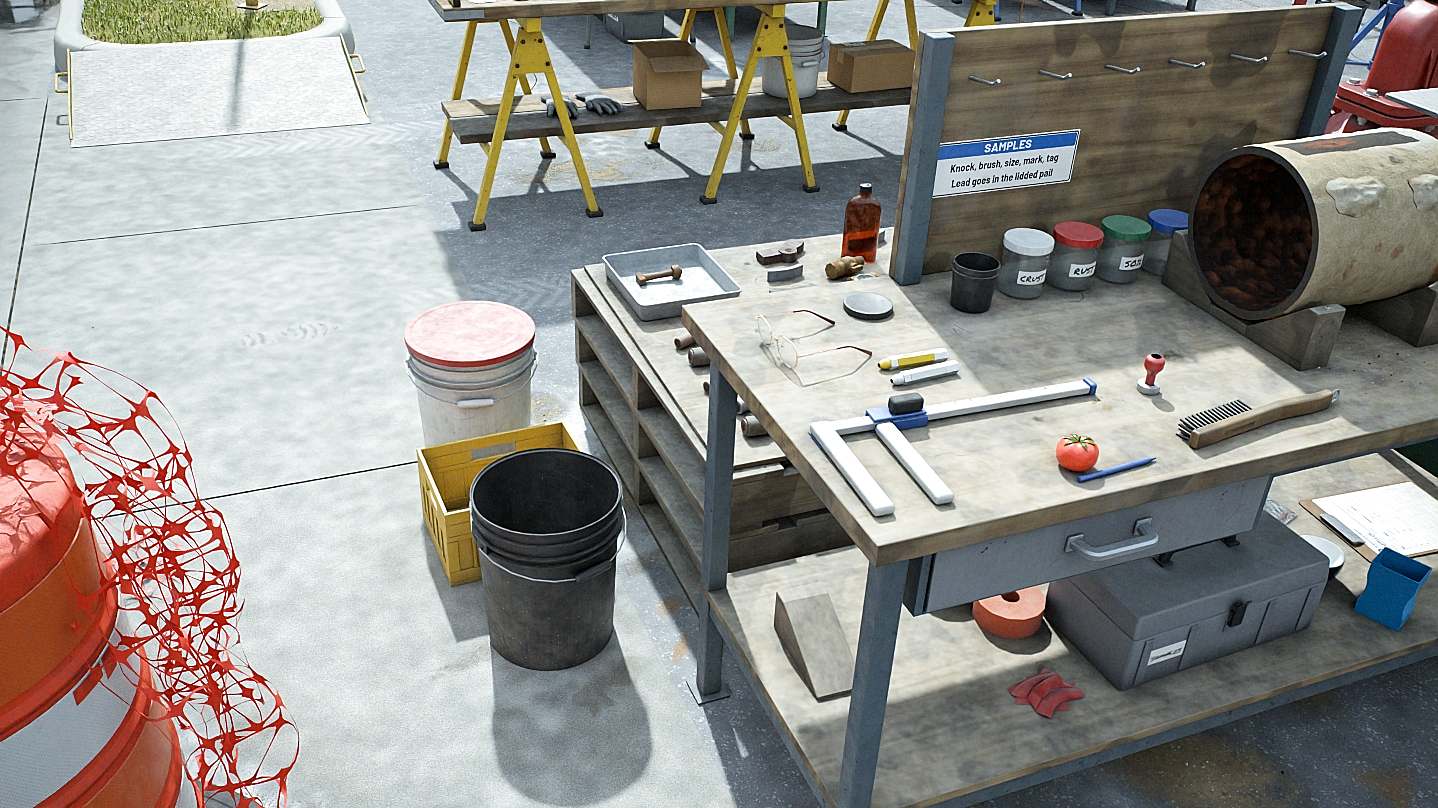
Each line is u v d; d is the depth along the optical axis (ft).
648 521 9.696
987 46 6.684
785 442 5.778
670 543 9.468
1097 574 7.131
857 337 6.603
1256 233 7.162
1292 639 7.535
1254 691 7.131
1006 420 5.939
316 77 18.291
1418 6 10.069
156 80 17.692
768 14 14.515
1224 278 7.025
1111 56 7.037
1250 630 7.340
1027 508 5.322
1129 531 5.839
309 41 19.114
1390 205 6.371
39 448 4.600
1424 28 9.944
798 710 6.841
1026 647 7.366
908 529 5.154
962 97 6.788
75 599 4.812
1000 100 6.895
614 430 10.805
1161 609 6.888
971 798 6.534
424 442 10.213
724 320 6.703
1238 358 6.591
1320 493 8.914
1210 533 6.099
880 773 6.479
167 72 17.895
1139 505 5.768
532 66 13.757
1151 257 7.690
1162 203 7.766
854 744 5.933
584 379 10.993
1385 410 6.184
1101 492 5.451
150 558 4.946
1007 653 7.314
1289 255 7.216
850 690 6.969
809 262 10.753
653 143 17.137
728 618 7.470
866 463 5.566
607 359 10.020
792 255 10.696
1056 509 5.369
